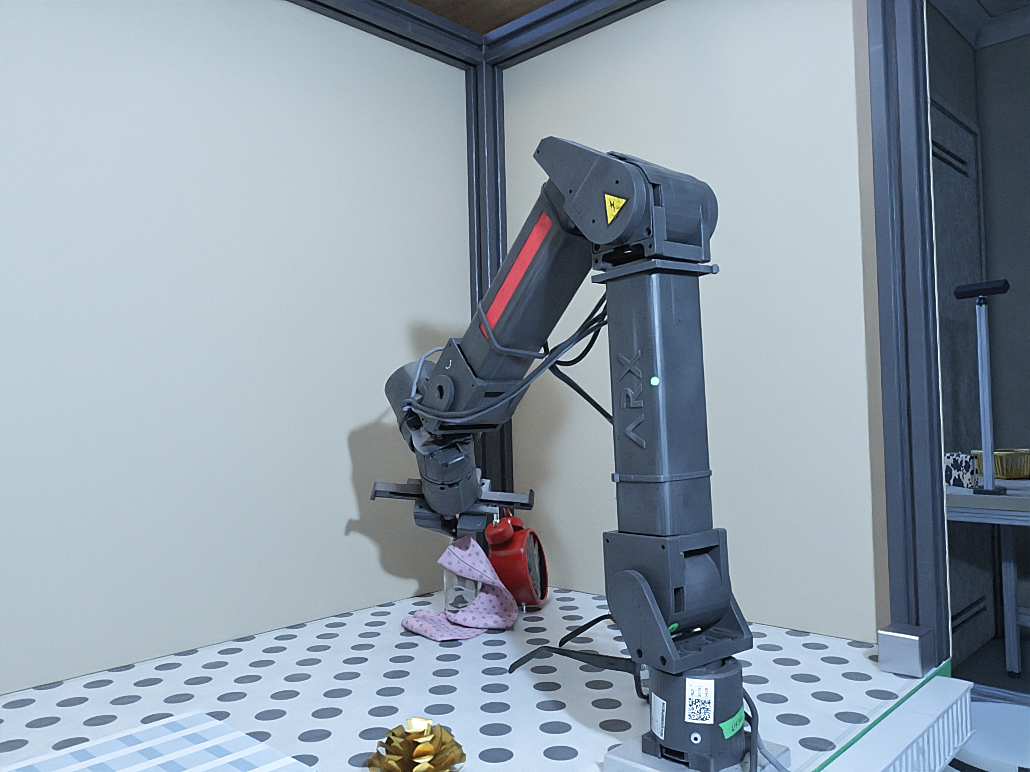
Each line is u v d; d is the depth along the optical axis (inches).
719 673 20.11
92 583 30.51
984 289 79.80
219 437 34.39
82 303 30.64
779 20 34.47
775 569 34.48
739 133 35.73
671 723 20.23
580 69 41.99
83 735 24.46
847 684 27.24
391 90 41.91
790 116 34.11
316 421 37.88
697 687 19.95
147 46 32.81
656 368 20.88
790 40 34.13
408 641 33.65
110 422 31.21
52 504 29.63
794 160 33.98
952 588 110.94
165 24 33.38
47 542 29.46
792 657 30.27
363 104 40.57
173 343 33.11
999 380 126.74
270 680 29.12
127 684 29.07
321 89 38.80
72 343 30.33
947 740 25.34
